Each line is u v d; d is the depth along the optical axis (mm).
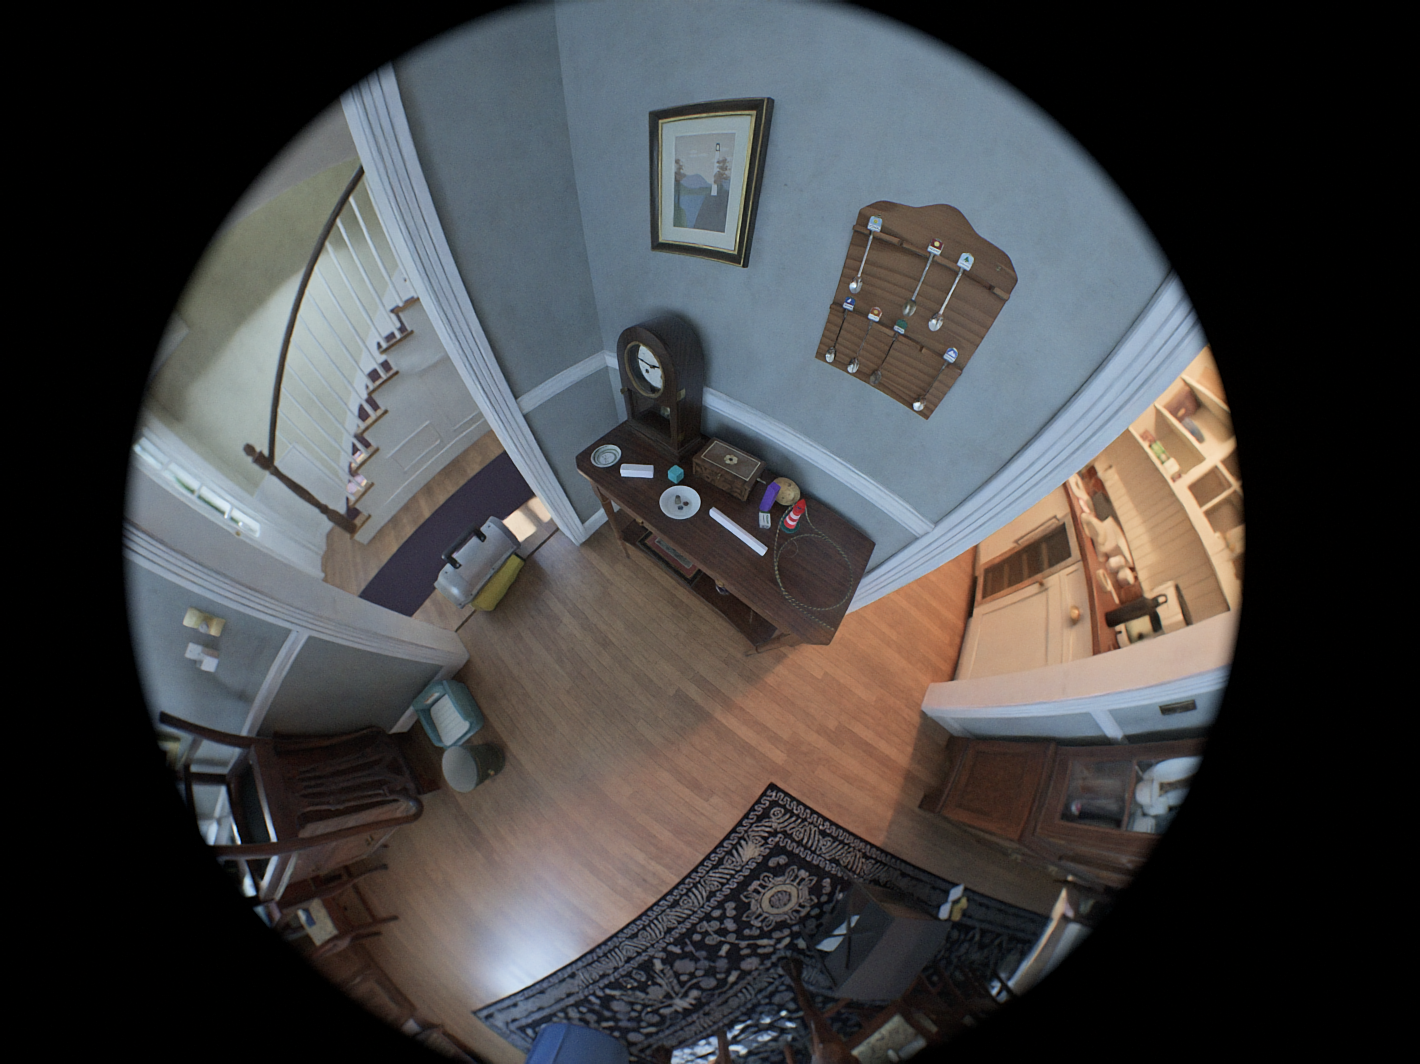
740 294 466
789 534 688
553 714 1108
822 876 690
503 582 1317
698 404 700
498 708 1099
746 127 160
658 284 555
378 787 508
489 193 270
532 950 433
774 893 671
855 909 490
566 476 1160
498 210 317
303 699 401
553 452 1019
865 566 643
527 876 684
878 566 746
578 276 611
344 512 1736
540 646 1263
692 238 399
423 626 1008
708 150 220
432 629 1065
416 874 530
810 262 331
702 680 1201
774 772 985
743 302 478
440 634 1103
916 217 164
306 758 331
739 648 1269
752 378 623
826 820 841
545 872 710
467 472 1858
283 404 785
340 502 1667
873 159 130
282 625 316
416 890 468
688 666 1232
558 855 767
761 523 684
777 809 893
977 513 406
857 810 847
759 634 1067
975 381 280
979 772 642
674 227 394
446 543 1540
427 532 1585
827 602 601
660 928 587
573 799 918
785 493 676
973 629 1106
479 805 841
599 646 1273
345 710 590
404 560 1475
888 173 137
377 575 1411
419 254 269
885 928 298
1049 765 345
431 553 1503
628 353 618
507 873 674
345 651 559
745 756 1029
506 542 1255
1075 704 303
